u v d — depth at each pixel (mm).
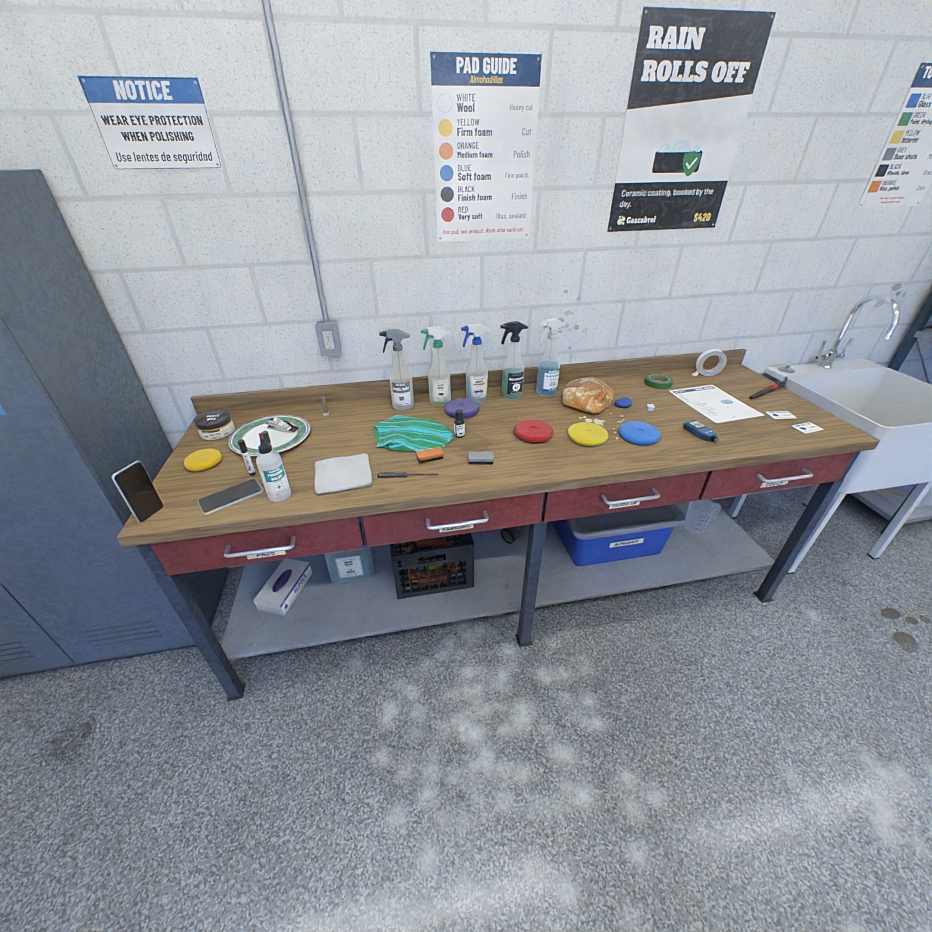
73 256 1331
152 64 1178
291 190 1390
